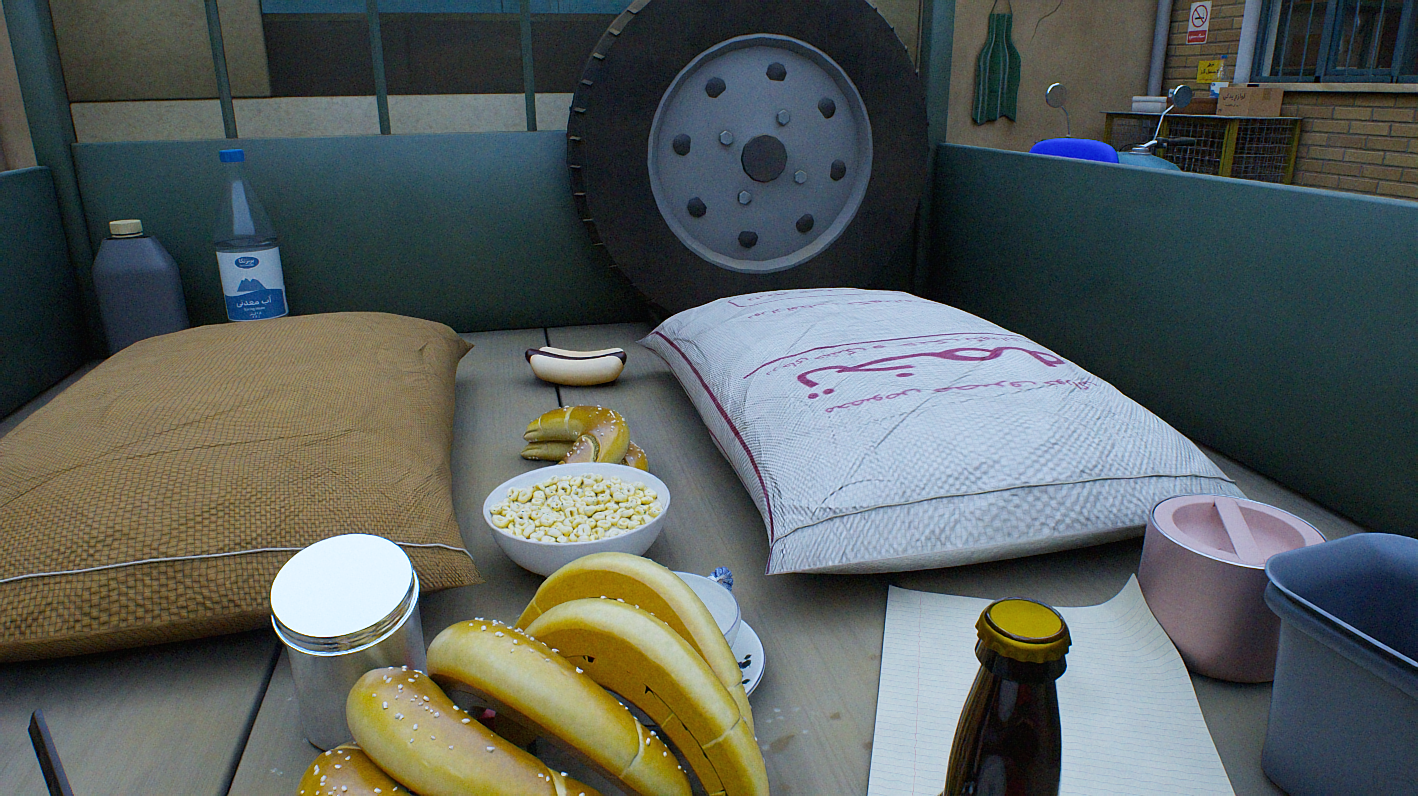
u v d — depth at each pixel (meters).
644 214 1.373
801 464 0.731
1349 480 0.842
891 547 0.695
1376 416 0.809
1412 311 0.766
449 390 0.992
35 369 1.219
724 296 1.444
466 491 0.932
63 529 0.613
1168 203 1.053
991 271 1.463
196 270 1.411
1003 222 1.415
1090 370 1.227
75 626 0.594
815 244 1.467
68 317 1.324
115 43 1.360
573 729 0.457
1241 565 0.584
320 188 1.416
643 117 1.327
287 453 0.691
